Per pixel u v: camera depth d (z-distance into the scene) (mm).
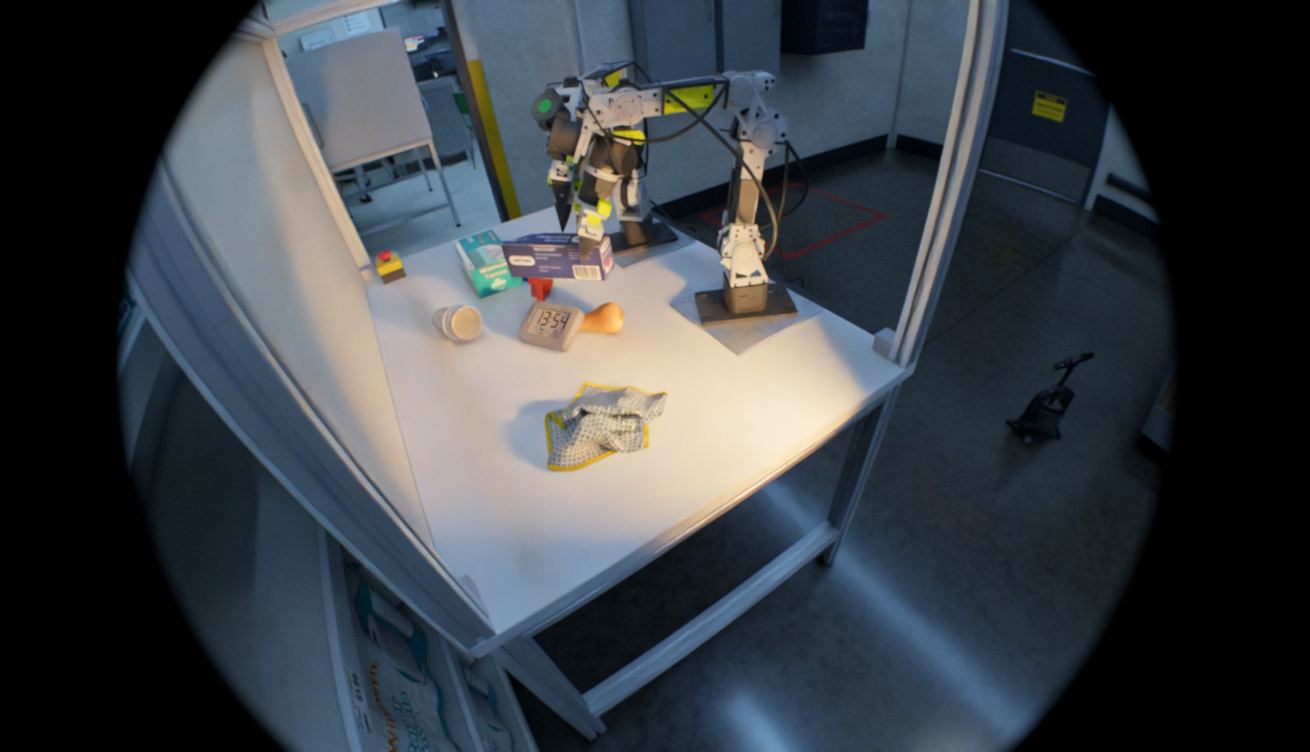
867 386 817
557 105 817
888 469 1599
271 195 601
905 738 989
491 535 664
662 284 1156
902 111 4045
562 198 857
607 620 1310
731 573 1382
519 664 654
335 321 708
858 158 4120
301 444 308
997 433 1654
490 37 2179
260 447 284
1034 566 1257
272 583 502
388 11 8703
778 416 785
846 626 1223
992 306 2251
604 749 1056
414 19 9056
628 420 787
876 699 1071
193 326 228
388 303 1231
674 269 1208
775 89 3272
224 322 237
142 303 203
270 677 413
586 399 847
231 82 539
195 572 511
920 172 3754
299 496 316
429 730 615
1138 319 2050
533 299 1163
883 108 3994
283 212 641
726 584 1358
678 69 2647
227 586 498
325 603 478
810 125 3636
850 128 3900
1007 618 1161
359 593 641
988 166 3647
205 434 722
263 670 419
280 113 946
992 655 1095
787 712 1079
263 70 868
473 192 4412
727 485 691
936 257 696
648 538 639
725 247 905
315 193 1066
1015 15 2859
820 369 863
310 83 2680
